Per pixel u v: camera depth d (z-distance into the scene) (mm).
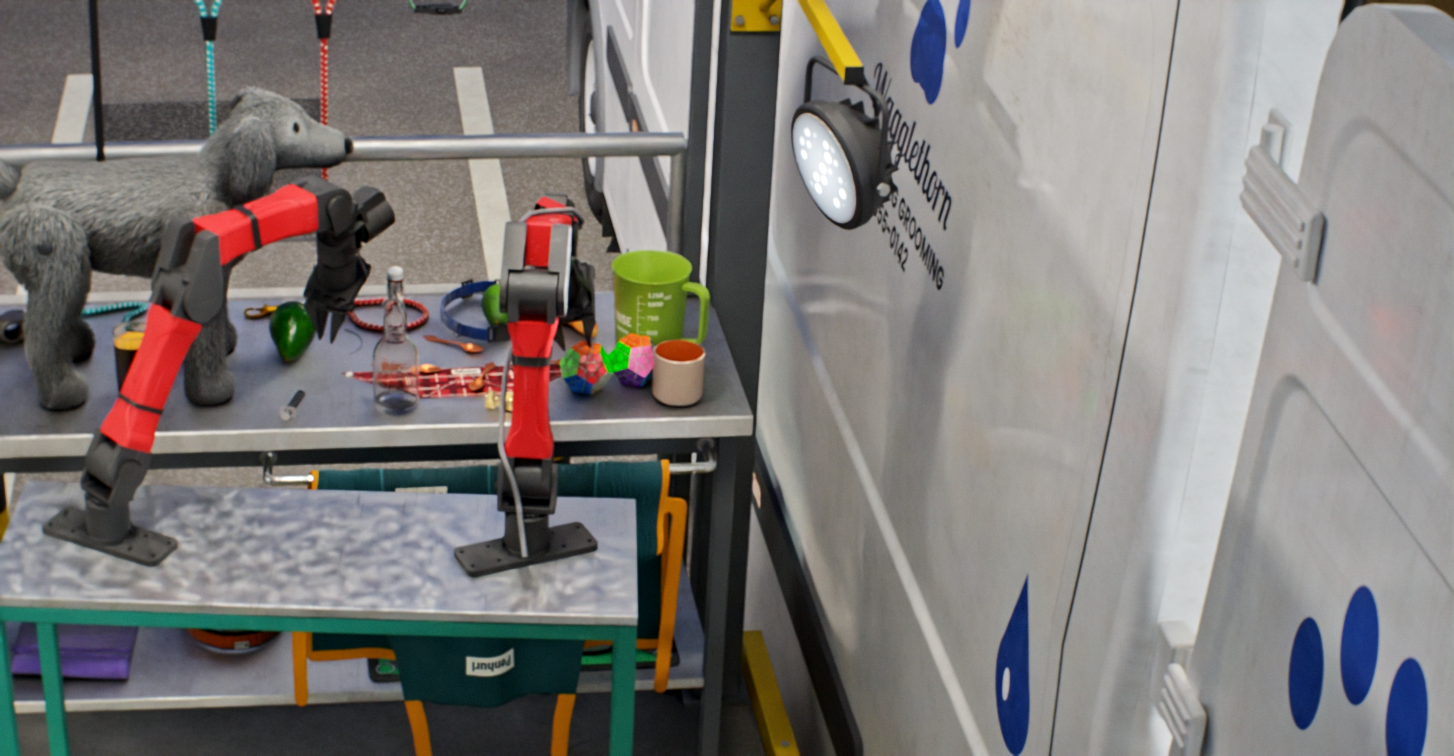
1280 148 2383
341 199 3475
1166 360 2672
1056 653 2934
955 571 3446
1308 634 2293
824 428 4256
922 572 3636
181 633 4062
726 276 4115
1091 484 2862
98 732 4296
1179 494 2680
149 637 4045
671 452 3834
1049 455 3042
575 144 4063
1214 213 2607
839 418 4152
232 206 3646
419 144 4018
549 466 3391
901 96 3813
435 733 4367
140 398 3346
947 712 3459
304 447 3694
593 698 4496
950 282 3494
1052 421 3042
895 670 3771
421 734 3892
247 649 4034
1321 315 2229
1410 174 2033
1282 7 2567
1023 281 3189
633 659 3362
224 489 3565
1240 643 2478
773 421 4729
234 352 3893
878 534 3864
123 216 3603
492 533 3502
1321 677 2261
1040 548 3045
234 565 3382
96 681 3920
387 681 3977
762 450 4855
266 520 3495
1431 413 2002
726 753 4367
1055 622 2938
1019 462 3148
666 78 6080
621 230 6978
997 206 3316
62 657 3917
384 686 3966
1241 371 2651
